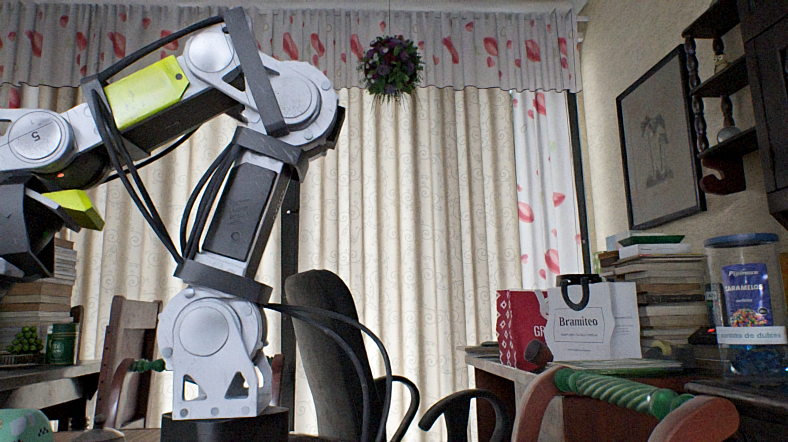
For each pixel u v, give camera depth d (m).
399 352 2.438
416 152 2.622
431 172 2.595
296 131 0.475
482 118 2.756
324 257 2.472
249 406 0.408
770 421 0.984
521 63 2.645
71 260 2.087
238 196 0.444
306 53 2.603
